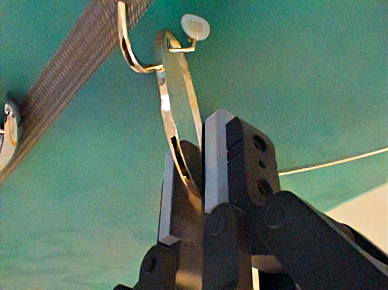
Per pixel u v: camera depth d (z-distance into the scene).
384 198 1.288
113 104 0.152
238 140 0.122
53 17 0.118
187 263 0.121
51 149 0.172
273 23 0.127
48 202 0.211
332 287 0.071
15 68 0.133
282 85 0.151
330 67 0.146
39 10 0.115
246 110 0.162
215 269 0.097
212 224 0.103
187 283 0.119
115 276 0.323
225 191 0.114
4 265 0.281
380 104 0.166
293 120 0.170
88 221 0.234
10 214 0.218
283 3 0.121
